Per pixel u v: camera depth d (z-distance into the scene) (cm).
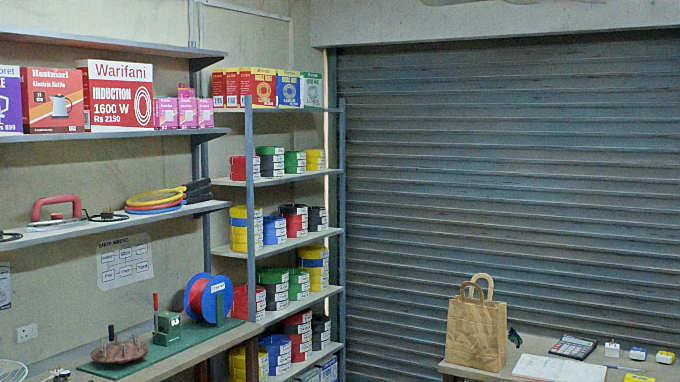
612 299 339.8
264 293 327.1
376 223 404.5
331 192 415.9
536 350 256.3
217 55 290.0
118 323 278.5
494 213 365.2
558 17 318.0
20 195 235.5
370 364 416.8
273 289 338.6
